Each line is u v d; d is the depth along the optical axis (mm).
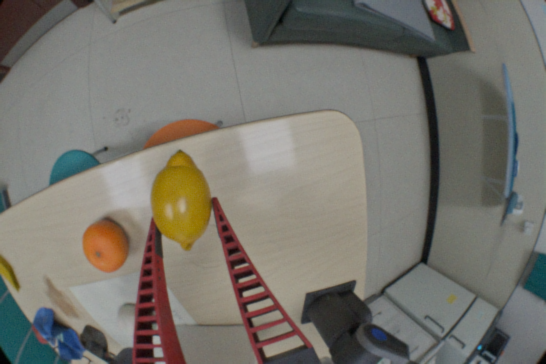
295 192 244
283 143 229
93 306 184
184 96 827
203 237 222
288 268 262
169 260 214
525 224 486
